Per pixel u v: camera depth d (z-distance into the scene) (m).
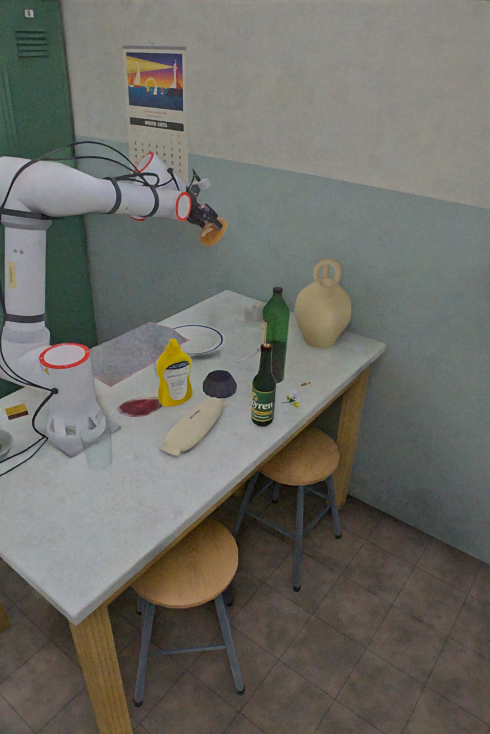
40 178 1.095
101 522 1.102
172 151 2.055
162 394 1.435
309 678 1.568
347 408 1.914
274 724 1.452
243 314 1.967
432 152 1.486
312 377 1.613
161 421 1.403
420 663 1.614
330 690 1.538
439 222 1.555
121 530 1.086
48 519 1.103
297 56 1.606
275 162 1.808
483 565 1.939
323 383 1.586
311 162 1.727
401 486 2.048
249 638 1.674
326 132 1.653
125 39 1.975
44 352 1.247
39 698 1.485
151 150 2.119
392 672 1.589
